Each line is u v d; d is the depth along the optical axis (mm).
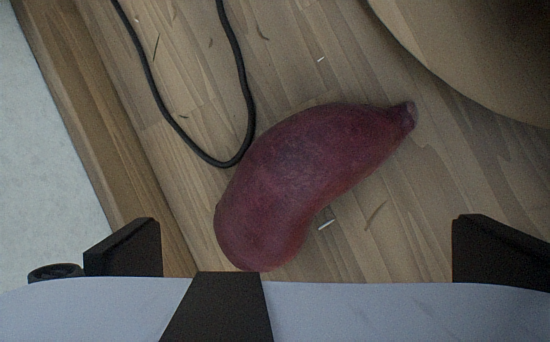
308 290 53
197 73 353
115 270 96
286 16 306
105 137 360
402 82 273
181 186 382
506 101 213
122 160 365
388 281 298
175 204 389
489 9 210
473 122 254
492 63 214
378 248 299
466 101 254
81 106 353
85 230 327
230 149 348
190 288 53
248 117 330
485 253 87
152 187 382
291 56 309
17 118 321
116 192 342
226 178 355
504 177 249
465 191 262
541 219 244
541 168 240
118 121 384
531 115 209
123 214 338
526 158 242
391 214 290
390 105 280
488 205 256
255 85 328
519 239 80
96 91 377
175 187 386
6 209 282
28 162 312
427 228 279
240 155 338
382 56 277
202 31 344
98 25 402
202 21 343
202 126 359
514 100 211
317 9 294
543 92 205
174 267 360
